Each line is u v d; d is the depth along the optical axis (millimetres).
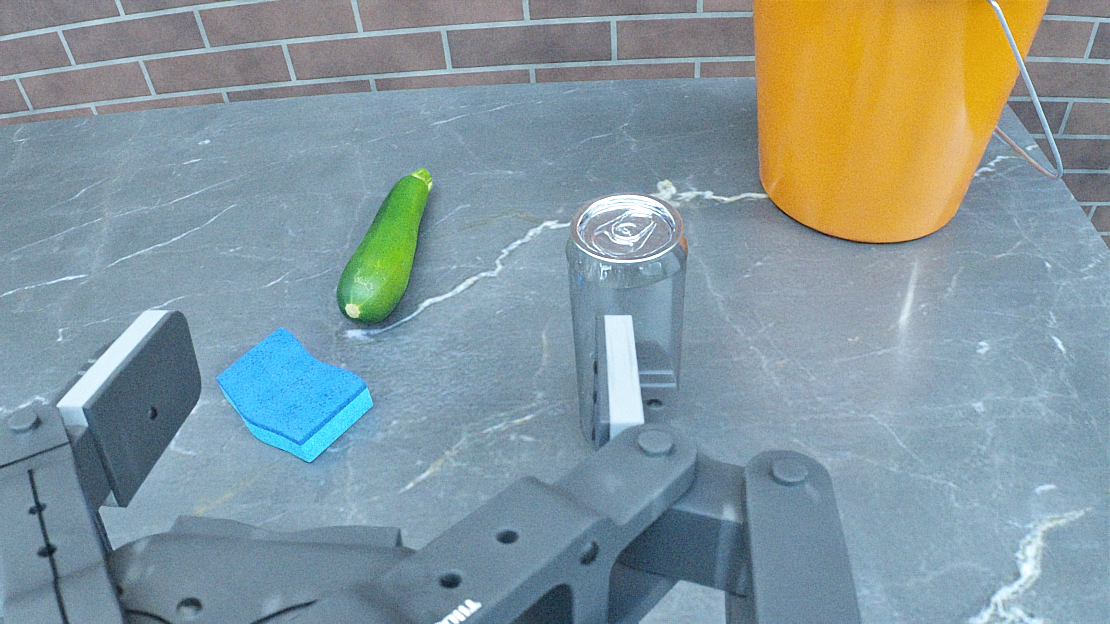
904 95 536
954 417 518
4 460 107
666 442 111
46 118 1100
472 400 562
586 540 92
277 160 819
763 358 571
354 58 1034
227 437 551
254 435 551
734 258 653
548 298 634
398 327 622
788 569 91
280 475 524
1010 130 772
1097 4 926
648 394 133
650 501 103
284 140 849
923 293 607
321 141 840
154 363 143
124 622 75
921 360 558
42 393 594
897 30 500
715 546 109
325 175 790
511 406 556
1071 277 608
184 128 892
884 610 425
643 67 1033
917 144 566
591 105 851
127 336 142
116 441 130
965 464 490
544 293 638
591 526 92
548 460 520
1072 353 549
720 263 650
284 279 675
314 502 507
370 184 771
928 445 504
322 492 512
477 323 619
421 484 513
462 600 81
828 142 595
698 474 115
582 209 430
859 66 533
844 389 544
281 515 501
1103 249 630
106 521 502
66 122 941
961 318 585
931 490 479
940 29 492
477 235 699
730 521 106
